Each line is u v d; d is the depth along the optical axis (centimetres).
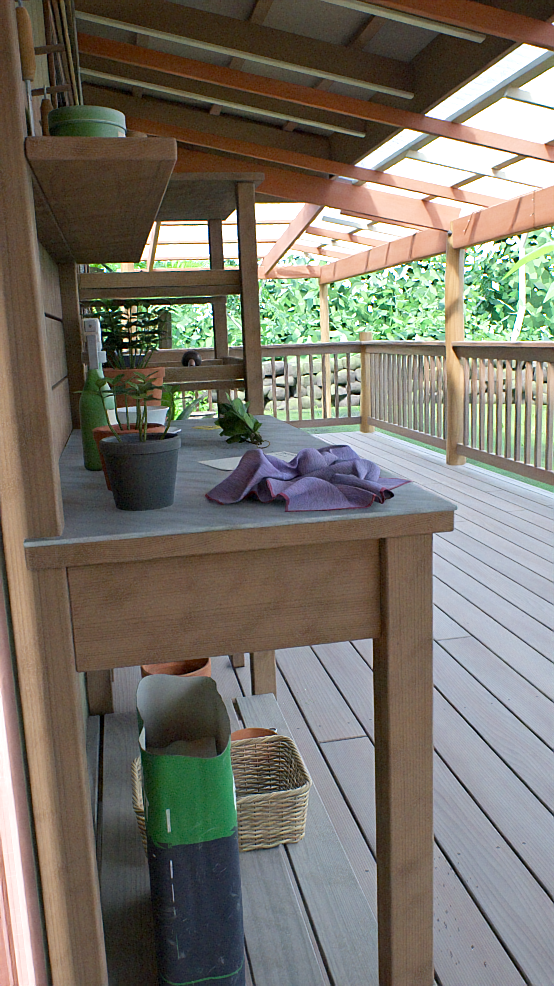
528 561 366.7
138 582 82.2
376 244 779.4
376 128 467.5
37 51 107.9
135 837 139.2
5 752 63.4
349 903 121.1
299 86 389.9
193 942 100.9
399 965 95.9
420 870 94.0
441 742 210.3
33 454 76.3
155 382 163.3
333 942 113.5
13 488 76.5
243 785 153.9
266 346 807.5
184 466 117.2
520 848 166.6
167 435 92.7
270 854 133.2
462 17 280.5
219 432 156.5
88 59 449.3
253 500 91.4
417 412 709.4
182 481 105.2
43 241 130.2
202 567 83.3
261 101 471.9
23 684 80.3
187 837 97.8
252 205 182.3
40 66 200.7
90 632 82.2
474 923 146.2
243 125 549.5
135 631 83.2
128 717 183.4
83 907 86.1
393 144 479.0
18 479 76.5
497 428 554.7
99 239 130.5
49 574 78.8
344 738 214.7
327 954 111.4
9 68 69.9
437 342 633.2
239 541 81.0
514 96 351.1
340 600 87.2
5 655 66.2
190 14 381.2
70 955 86.9
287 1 368.7
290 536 82.0
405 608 87.3
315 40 394.7
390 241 795.7
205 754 117.7
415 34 382.6
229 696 242.0
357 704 233.5
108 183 84.0
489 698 234.0
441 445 653.3
